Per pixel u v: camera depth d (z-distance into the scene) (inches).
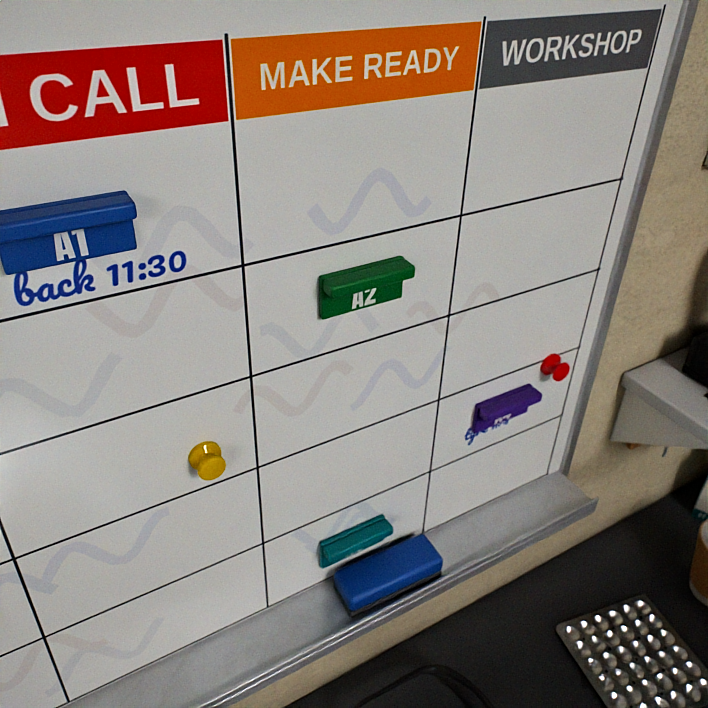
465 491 32.24
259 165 18.38
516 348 28.69
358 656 36.08
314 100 18.28
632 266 31.38
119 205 15.99
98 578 22.74
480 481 32.50
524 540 31.94
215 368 20.97
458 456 30.45
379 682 35.75
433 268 23.77
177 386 20.56
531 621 39.03
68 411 19.04
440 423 28.51
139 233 17.56
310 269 21.00
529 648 37.62
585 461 38.69
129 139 16.28
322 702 34.78
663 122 26.11
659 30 23.80
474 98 21.05
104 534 21.94
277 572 27.71
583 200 26.20
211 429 22.11
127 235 17.11
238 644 27.30
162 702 25.27
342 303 21.97
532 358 29.68
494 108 21.66
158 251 18.08
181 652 26.94
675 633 38.34
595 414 36.55
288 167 18.87
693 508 46.69
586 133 24.44
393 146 20.35
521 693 35.48
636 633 38.27
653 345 36.13
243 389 21.98
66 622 22.97
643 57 24.04
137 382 19.75
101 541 22.02
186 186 17.60
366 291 22.24
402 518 30.56
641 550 43.53
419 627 38.11
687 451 45.88
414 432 27.87
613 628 38.81
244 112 17.43
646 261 31.79
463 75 20.41
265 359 21.84
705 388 34.72
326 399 24.21
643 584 41.37
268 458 24.16
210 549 24.92
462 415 29.05
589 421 36.59
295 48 17.30
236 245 19.23
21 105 14.75
